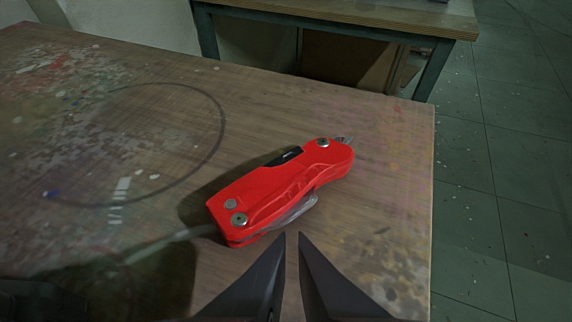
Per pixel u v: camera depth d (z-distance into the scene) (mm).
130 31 522
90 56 338
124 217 185
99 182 205
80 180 206
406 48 1301
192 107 268
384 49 1341
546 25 2528
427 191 200
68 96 280
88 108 267
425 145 233
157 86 293
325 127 248
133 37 532
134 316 145
